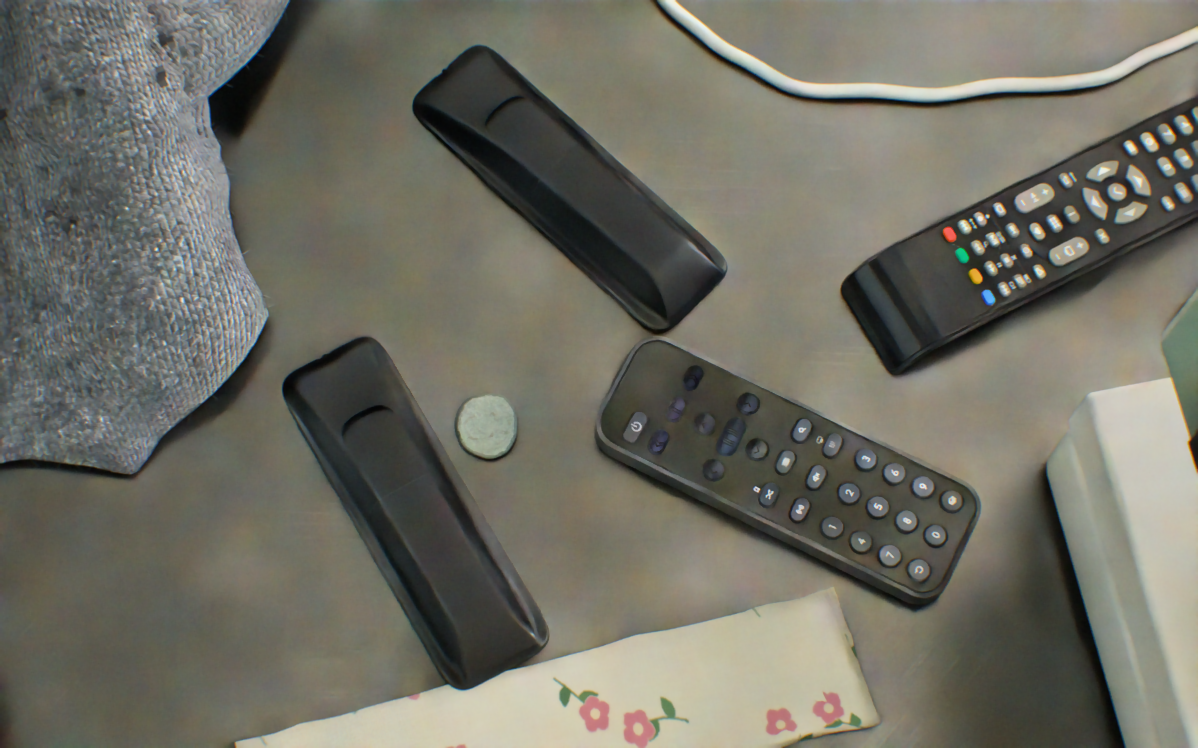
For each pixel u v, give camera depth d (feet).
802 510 2.778
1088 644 2.778
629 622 2.768
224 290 2.779
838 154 2.993
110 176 2.723
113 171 2.722
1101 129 3.018
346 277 2.911
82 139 2.740
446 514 2.735
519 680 2.729
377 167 2.965
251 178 2.953
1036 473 2.851
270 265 2.913
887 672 2.758
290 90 2.998
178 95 2.787
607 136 2.991
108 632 2.743
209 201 2.785
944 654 2.768
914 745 2.728
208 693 2.722
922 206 2.971
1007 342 2.910
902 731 2.734
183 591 2.764
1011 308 2.877
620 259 2.875
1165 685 2.499
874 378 2.887
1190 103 2.965
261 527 2.794
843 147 2.996
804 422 2.816
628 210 2.880
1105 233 2.892
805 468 2.802
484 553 2.742
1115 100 3.033
